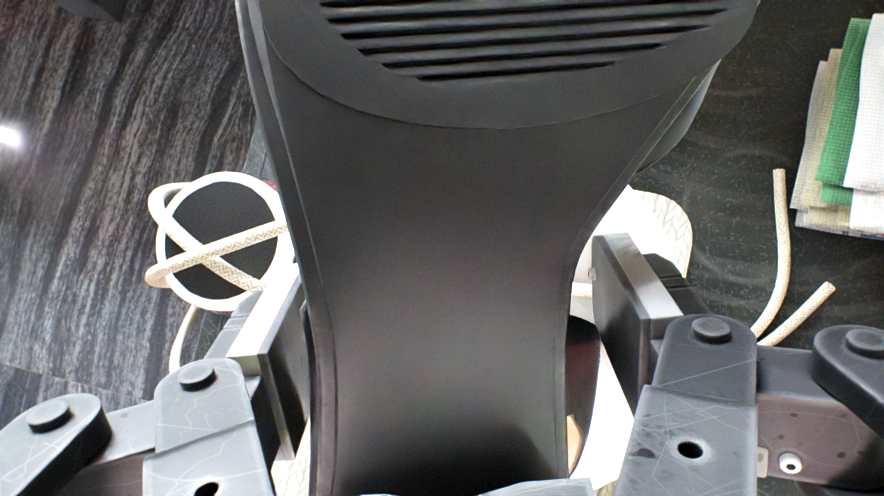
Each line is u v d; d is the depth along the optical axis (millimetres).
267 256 300
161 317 1340
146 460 69
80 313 1366
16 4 1499
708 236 417
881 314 397
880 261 401
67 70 1455
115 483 86
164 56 1427
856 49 365
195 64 1414
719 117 427
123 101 1425
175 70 1418
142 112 1415
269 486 63
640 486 58
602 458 256
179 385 90
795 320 396
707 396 70
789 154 418
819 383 83
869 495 85
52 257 1394
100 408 87
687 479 59
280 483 429
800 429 84
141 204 1383
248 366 99
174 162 1387
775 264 409
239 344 101
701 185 422
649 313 97
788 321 398
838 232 406
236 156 1369
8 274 1402
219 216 307
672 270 118
